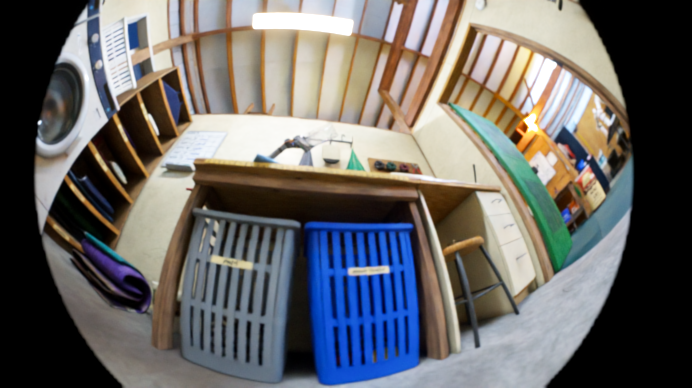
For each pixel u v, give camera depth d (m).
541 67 2.086
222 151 1.492
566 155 1.444
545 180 2.016
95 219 0.532
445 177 1.589
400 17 2.395
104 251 0.300
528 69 2.492
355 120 4.578
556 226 0.593
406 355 0.342
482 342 0.279
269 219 0.581
